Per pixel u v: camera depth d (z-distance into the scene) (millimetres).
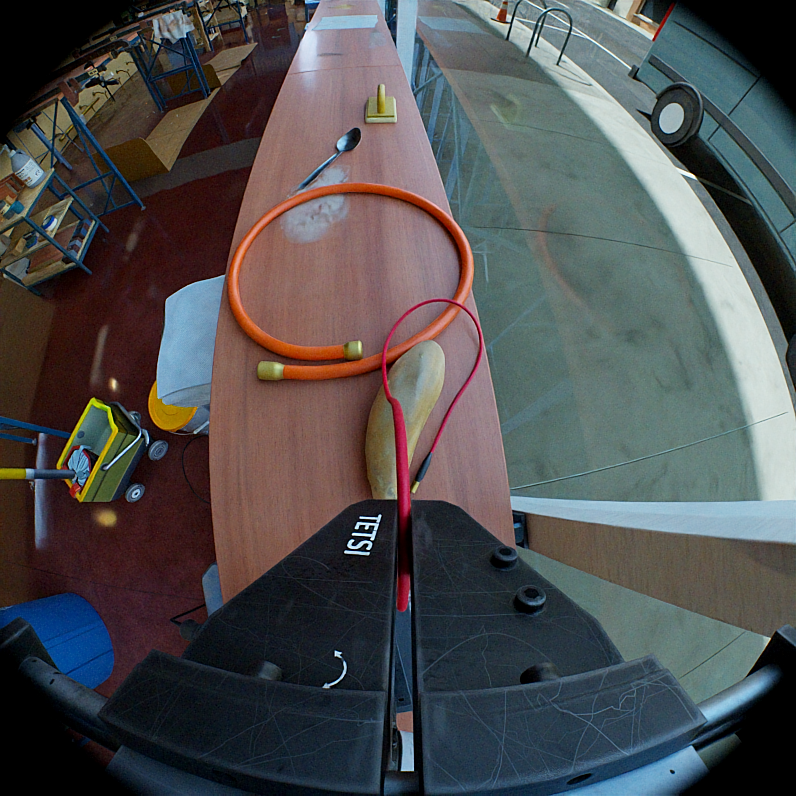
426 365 310
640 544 165
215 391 342
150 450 1202
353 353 344
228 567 291
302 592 54
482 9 4160
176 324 575
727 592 93
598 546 213
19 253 1112
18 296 1506
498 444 346
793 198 1334
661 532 148
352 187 423
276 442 332
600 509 266
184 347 565
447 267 404
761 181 1583
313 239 407
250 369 352
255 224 393
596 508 276
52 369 1372
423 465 324
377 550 71
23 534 1069
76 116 885
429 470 334
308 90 549
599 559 210
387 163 462
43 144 1784
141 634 1041
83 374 1383
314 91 547
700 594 110
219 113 2152
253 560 296
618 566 185
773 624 65
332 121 501
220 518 305
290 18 3400
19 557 1022
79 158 2036
